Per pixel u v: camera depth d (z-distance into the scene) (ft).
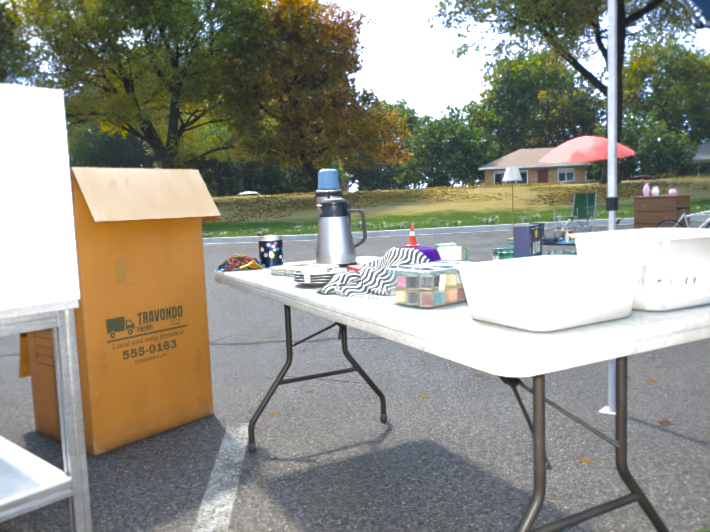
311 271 6.636
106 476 7.780
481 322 4.191
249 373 12.333
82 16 84.461
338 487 7.233
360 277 5.760
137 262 8.840
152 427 9.106
